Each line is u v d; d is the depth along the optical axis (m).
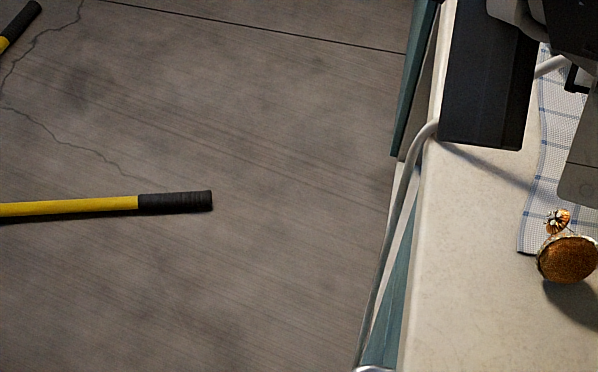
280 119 1.615
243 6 1.875
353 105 1.658
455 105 0.261
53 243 1.364
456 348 0.321
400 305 0.534
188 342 1.248
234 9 1.865
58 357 1.216
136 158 1.514
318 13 1.875
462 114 0.260
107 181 1.469
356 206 1.466
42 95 1.619
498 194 0.381
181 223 1.412
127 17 1.817
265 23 1.835
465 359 0.318
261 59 1.743
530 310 0.336
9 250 1.348
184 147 1.543
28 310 1.270
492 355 0.320
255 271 1.350
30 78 1.652
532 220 0.370
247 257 1.370
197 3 1.872
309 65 1.740
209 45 1.766
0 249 1.348
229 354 1.238
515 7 0.199
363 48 1.794
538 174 0.391
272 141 1.569
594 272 0.352
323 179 1.508
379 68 1.748
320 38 1.809
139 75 1.681
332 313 1.302
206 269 1.347
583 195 0.275
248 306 1.301
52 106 1.598
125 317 1.272
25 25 1.744
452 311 0.333
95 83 1.654
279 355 1.243
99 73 1.677
